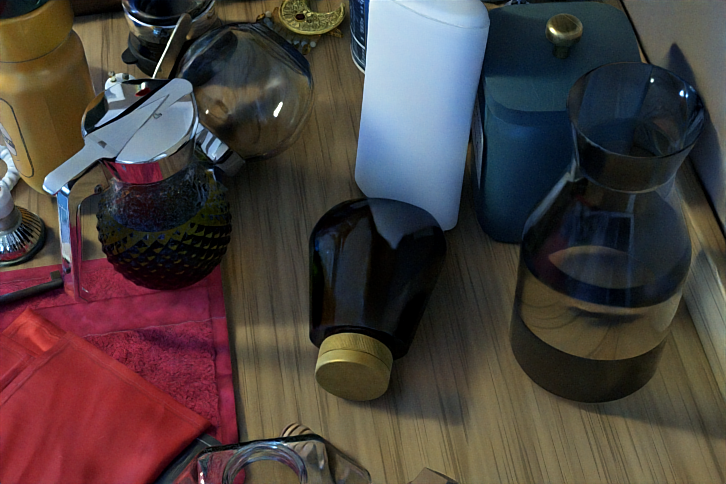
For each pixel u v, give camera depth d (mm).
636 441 709
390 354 716
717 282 709
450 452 708
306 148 863
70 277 723
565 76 720
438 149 759
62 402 720
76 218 694
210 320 766
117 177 701
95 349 749
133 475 687
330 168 851
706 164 749
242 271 795
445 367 745
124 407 718
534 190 760
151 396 726
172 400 725
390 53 742
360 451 709
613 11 755
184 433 705
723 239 727
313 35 931
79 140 790
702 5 721
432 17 708
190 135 691
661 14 793
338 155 858
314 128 875
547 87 714
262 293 783
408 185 786
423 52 723
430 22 708
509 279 786
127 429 708
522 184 756
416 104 747
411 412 725
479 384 736
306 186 840
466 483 695
